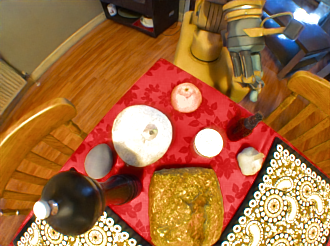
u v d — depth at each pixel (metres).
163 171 0.286
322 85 0.297
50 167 0.408
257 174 0.313
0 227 0.875
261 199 0.292
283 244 0.252
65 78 1.334
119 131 0.250
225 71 0.482
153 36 1.382
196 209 0.227
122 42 1.446
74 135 1.143
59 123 0.348
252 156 0.278
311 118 1.117
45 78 1.356
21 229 0.279
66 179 0.106
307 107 0.373
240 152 0.333
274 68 1.297
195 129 0.355
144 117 0.255
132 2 1.119
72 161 0.339
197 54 0.474
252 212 0.285
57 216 0.089
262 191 0.298
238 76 0.223
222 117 0.362
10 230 0.875
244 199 0.295
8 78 0.983
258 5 0.162
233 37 0.186
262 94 1.205
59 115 0.331
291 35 0.139
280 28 0.149
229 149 0.336
